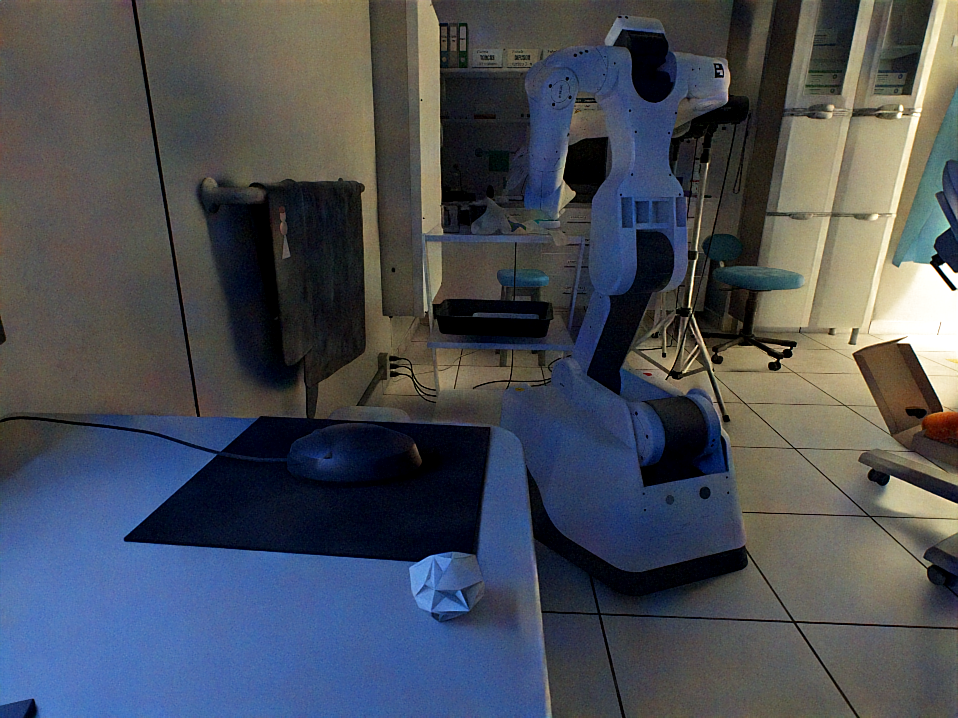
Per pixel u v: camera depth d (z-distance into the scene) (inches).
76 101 27.23
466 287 153.60
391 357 99.58
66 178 26.69
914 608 52.61
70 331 27.14
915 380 93.21
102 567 12.87
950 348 134.26
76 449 18.39
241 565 12.97
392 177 95.26
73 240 27.21
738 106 88.35
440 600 10.88
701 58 52.66
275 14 51.11
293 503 15.23
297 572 12.75
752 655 47.27
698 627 50.17
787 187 124.01
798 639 48.95
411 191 95.72
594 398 58.70
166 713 9.39
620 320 58.61
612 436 53.52
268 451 18.10
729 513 53.42
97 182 28.76
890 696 43.63
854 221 125.56
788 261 128.96
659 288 55.36
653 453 50.27
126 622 11.29
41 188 25.24
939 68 127.15
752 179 133.90
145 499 15.58
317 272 52.89
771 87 125.57
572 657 46.93
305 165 59.91
